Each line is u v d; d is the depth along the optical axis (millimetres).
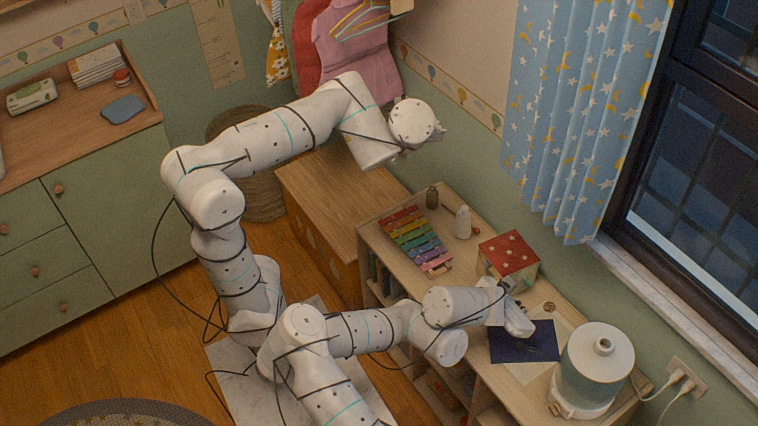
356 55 1732
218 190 1011
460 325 1376
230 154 1101
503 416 1751
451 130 1848
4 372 2300
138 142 2002
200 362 2321
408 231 1845
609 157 1078
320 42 1634
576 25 974
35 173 1820
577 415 1407
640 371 1528
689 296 1288
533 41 1139
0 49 1970
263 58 2700
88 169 1947
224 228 1062
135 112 1980
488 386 1517
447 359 1368
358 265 2143
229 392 1612
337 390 1103
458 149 1864
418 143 1230
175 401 2206
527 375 1521
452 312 1325
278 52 1975
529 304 1671
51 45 2083
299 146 1172
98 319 2477
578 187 1182
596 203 1178
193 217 1027
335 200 2290
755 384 1152
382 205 2260
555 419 1433
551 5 1053
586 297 1608
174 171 1066
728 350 1214
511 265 1609
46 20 2013
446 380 1844
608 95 999
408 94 1986
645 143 1239
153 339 2401
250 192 2653
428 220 1907
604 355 1285
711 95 1013
